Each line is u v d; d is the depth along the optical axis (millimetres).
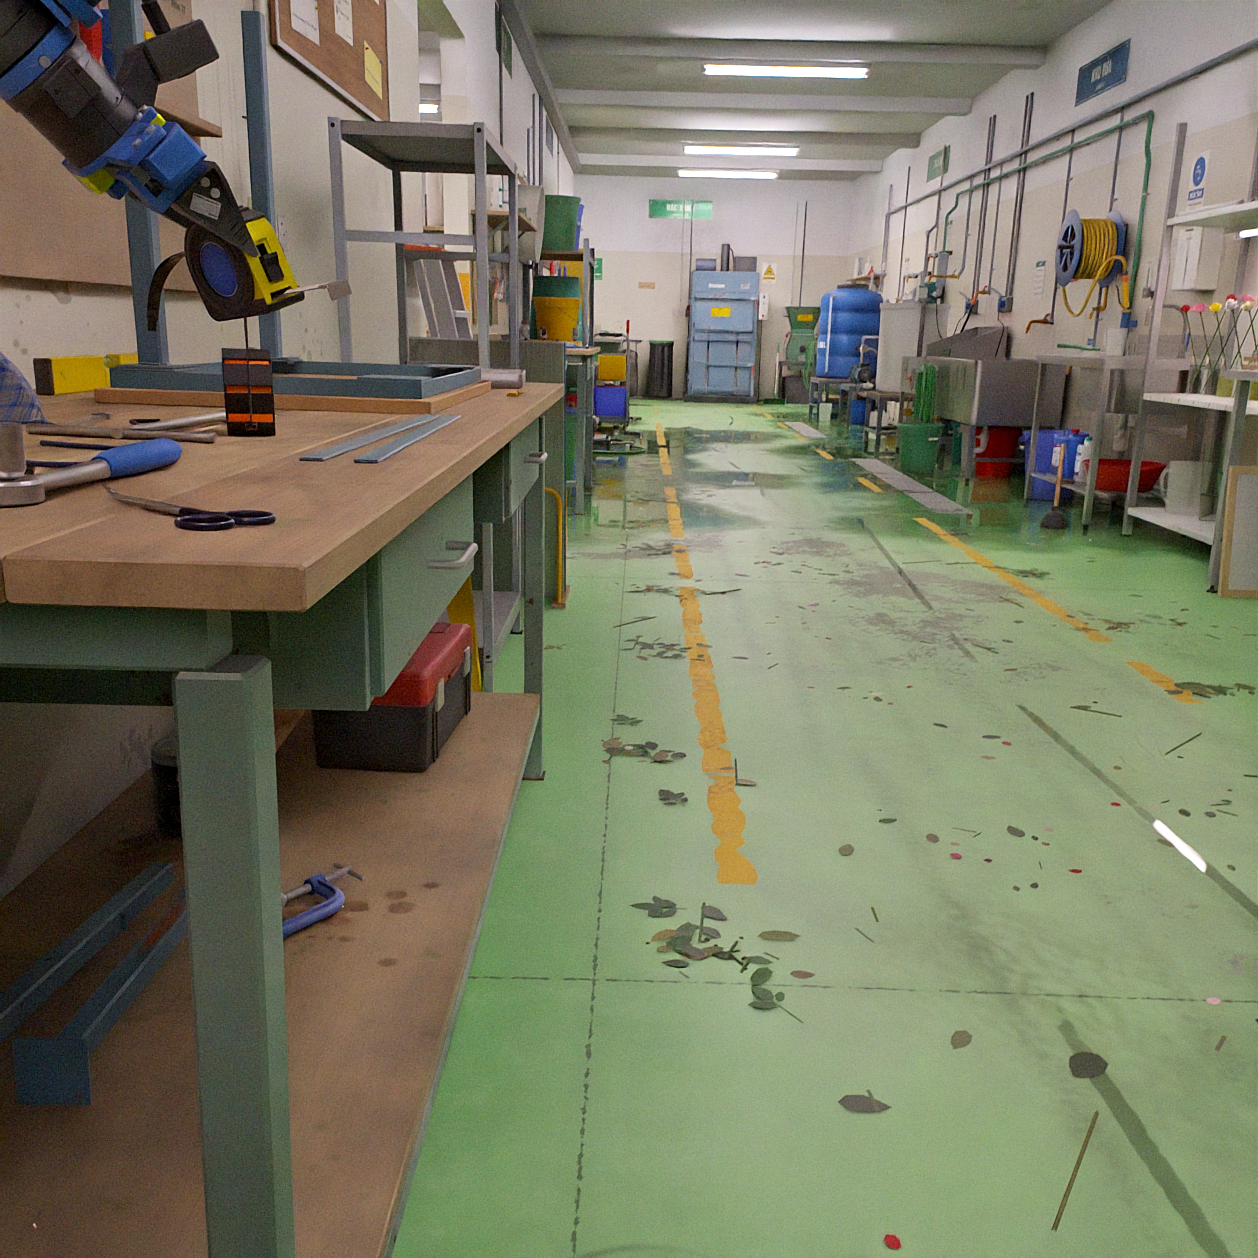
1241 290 5892
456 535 1250
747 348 16670
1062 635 4088
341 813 1947
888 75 10055
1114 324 7500
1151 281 6765
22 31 687
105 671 892
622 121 12578
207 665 624
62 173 1807
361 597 877
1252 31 5923
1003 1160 1485
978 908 2125
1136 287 7190
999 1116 1567
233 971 665
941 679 3527
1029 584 4918
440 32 5762
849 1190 1425
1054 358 6832
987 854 2346
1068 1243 1354
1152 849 2395
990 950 1982
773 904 2112
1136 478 6117
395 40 4243
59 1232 1057
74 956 1438
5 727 1719
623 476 8223
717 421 13453
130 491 799
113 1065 1290
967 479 8301
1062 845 2399
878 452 10282
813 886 2186
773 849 2335
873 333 14012
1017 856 2342
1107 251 7303
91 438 1114
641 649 3759
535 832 2383
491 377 2225
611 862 2258
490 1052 1669
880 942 1995
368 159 3862
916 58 8964
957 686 3461
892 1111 1569
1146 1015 1810
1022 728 3106
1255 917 2127
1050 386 8136
